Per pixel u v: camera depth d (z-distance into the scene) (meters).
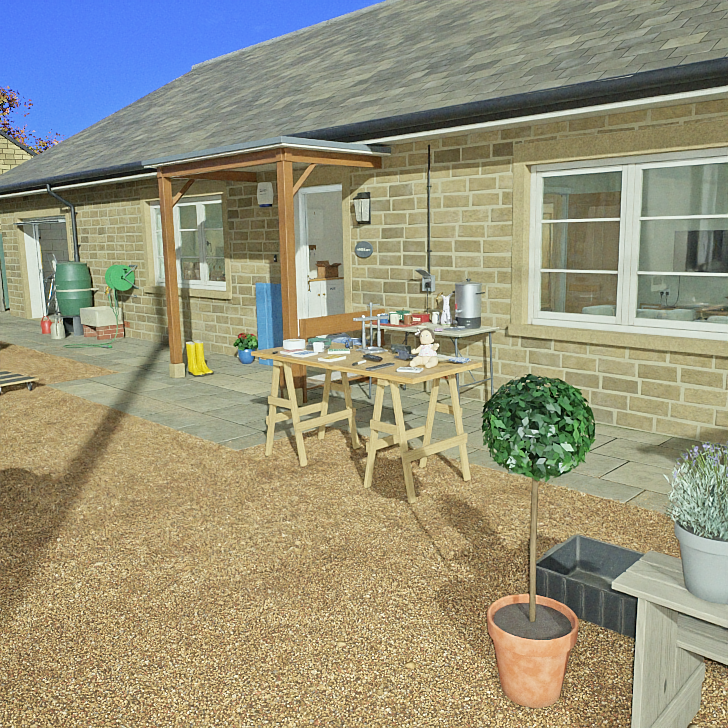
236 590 3.143
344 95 7.790
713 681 2.457
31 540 3.724
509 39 6.933
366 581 3.210
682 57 4.615
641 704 1.898
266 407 6.493
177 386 7.486
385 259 7.145
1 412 6.510
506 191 6.047
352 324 6.920
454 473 4.624
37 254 14.231
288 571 3.325
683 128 4.962
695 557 1.772
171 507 4.134
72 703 2.409
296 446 5.281
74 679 2.534
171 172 7.425
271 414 4.958
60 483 4.593
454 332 5.962
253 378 7.835
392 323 6.447
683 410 5.239
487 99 5.531
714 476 1.754
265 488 4.412
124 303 11.253
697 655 2.221
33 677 2.557
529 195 5.981
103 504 4.208
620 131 5.287
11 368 8.755
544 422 2.099
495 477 4.525
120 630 2.841
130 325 11.208
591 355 5.701
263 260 8.563
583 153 5.506
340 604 3.017
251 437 5.534
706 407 5.121
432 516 3.923
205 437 5.554
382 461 4.905
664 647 1.985
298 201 8.269
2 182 13.458
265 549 3.554
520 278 6.058
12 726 2.291
